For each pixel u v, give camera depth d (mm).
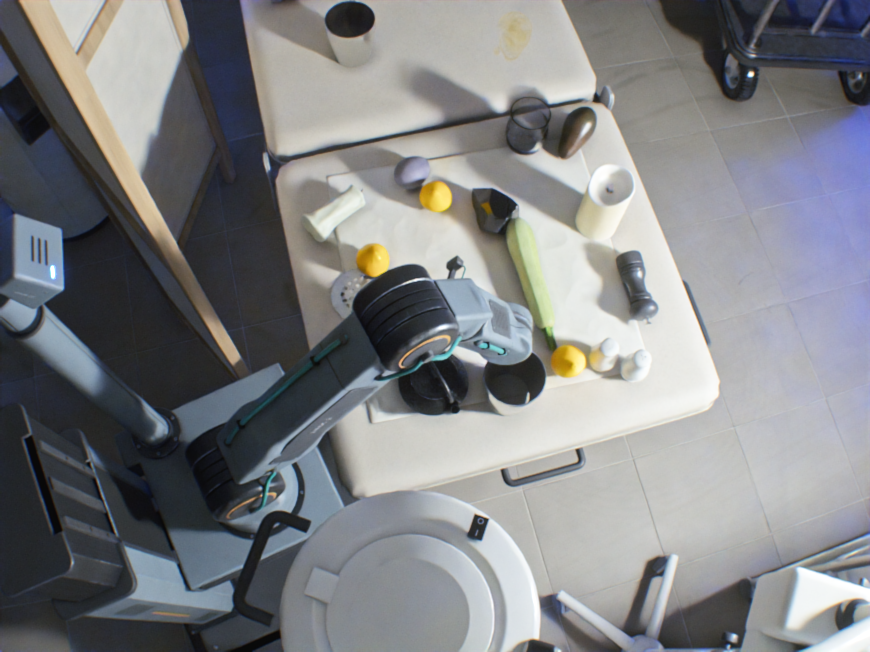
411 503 714
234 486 1104
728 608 1945
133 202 933
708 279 2287
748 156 2454
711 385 1435
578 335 1456
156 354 2139
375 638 652
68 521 861
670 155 2440
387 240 1511
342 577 674
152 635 1866
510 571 693
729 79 2498
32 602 1877
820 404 2158
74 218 2167
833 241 2355
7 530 837
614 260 1515
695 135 2473
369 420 1386
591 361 1406
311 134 1596
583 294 1486
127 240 1686
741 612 1941
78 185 2075
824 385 2180
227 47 2531
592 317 1470
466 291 1027
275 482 1134
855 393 2174
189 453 1140
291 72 1650
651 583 1965
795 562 1992
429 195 1479
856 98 2496
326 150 1618
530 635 677
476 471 1387
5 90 1641
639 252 1477
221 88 2469
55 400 2077
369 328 948
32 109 1649
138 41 1563
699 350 1457
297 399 1017
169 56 1726
